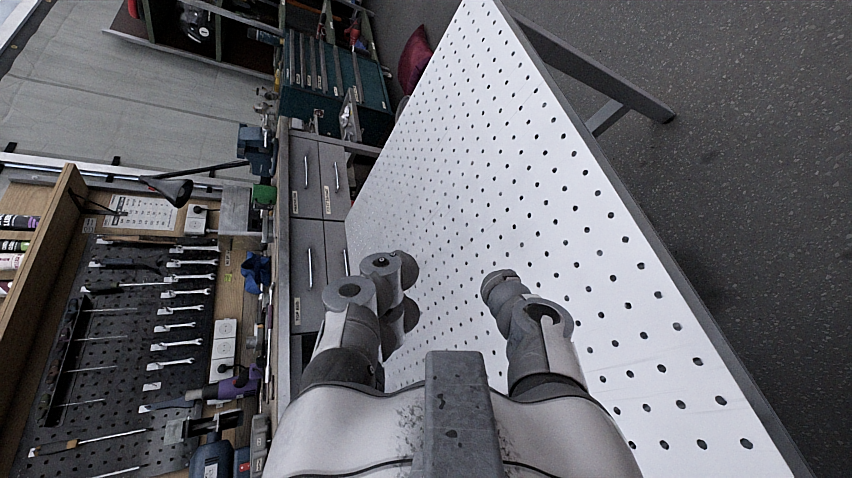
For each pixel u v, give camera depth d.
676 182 0.816
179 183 1.256
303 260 1.125
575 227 0.307
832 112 0.599
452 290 0.479
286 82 1.803
